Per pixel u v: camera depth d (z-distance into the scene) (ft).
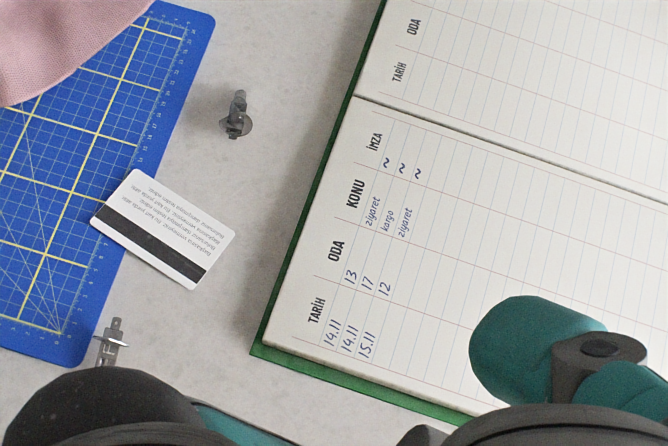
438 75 2.670
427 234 2.459
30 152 2.459
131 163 2.480
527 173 2.571
